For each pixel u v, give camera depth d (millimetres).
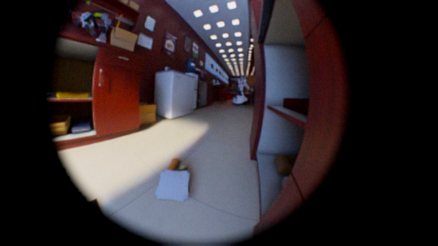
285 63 432
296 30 274
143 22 1314
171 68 2150
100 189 182
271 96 480
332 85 50
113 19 801
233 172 445
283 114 258
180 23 2248
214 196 291
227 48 4177
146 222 136
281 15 235
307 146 82
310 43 82
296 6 86
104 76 538
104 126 536
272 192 199
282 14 228
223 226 148
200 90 3216
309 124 90
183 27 2389
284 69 437
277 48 452
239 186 335
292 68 410
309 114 94
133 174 350
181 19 2260
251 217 162
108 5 696
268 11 254
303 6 69
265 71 503
